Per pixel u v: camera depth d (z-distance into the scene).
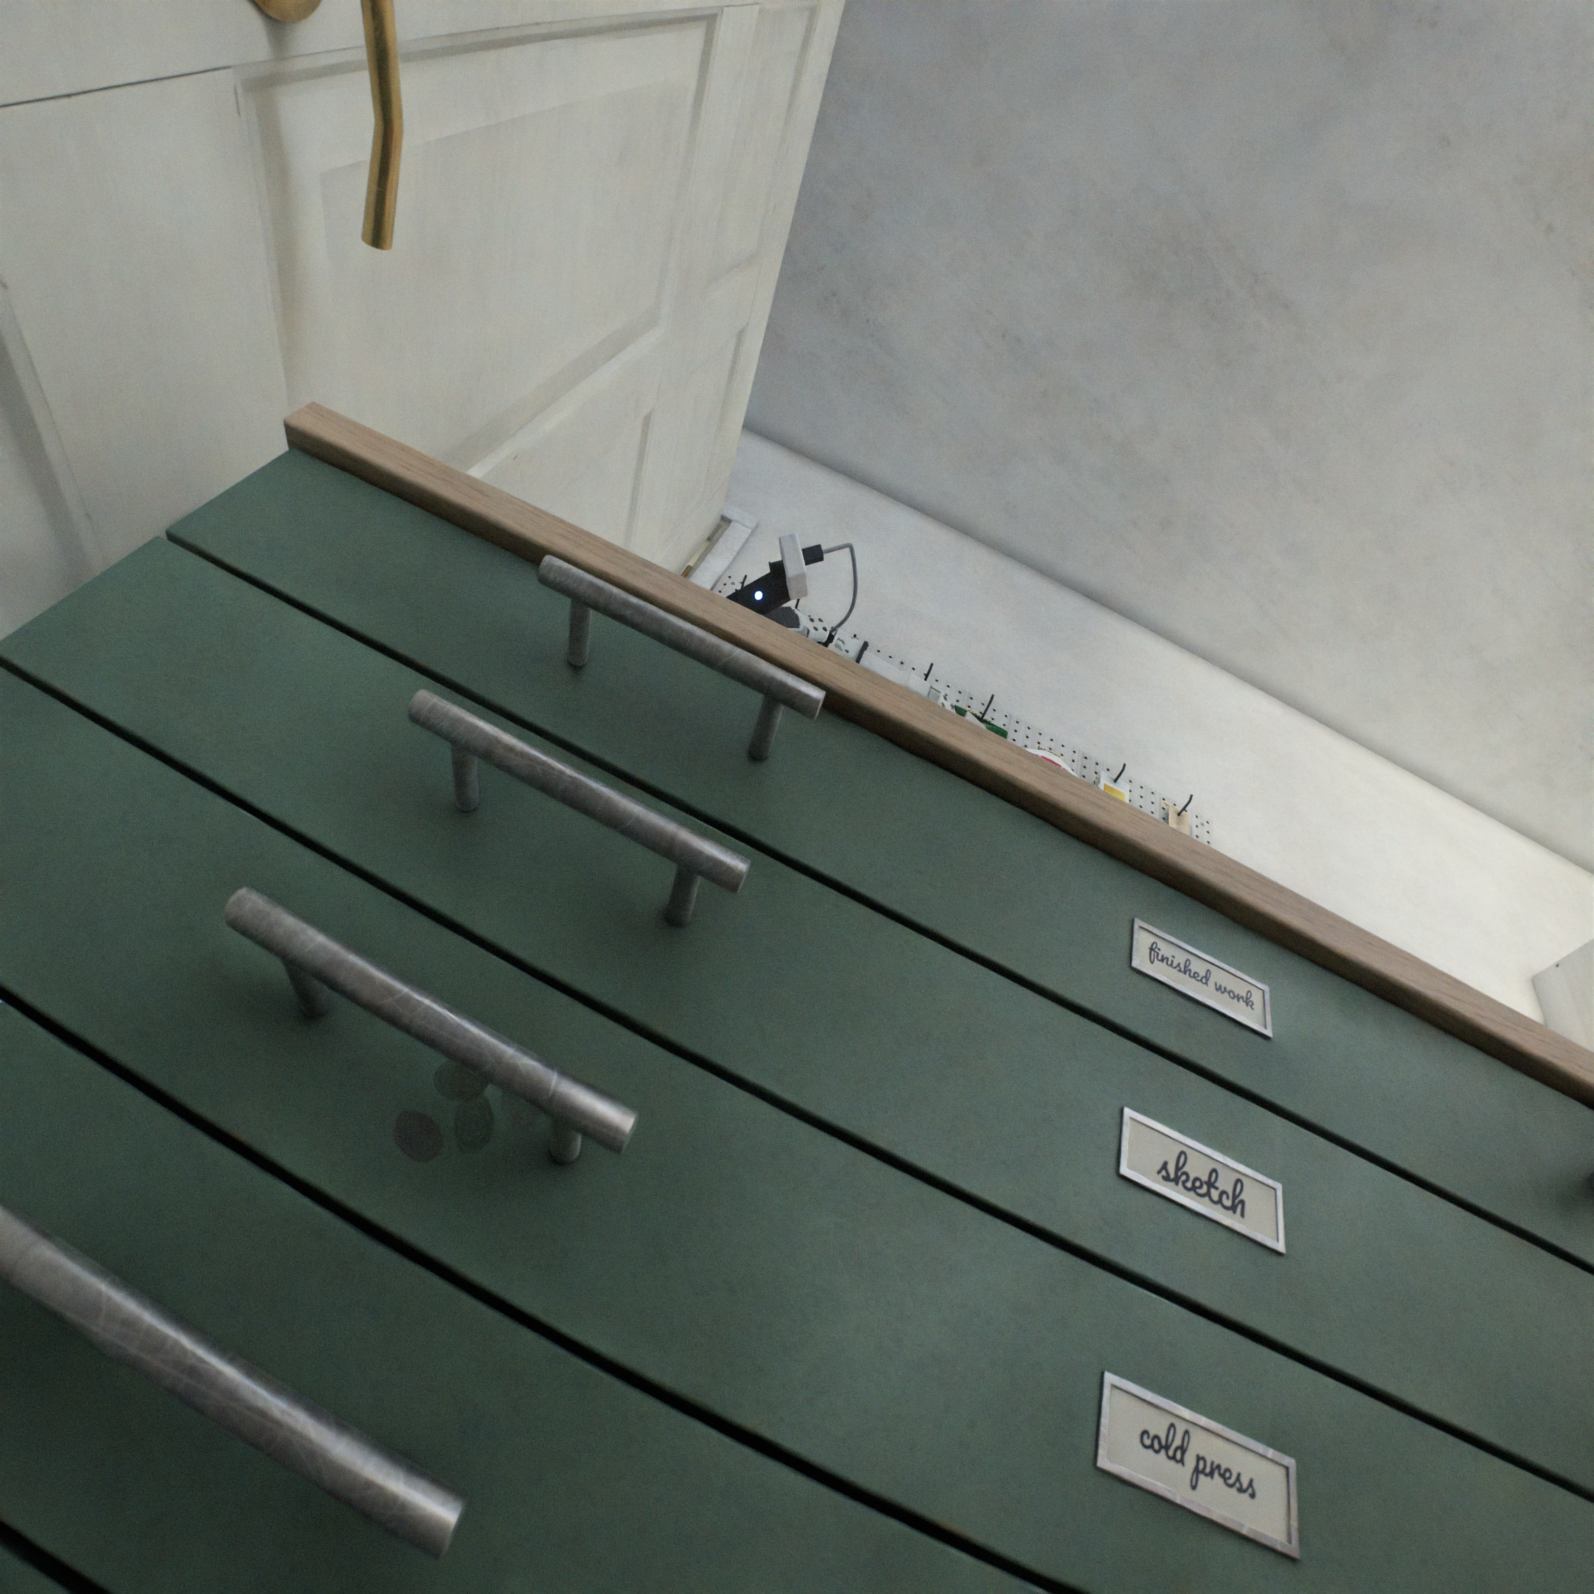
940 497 1.964
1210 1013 0.354
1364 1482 0.252
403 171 0.495
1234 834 1.607
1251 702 1.918
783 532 1.799
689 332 1.104
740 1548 0.205
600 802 0.283
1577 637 1.613
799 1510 0.213
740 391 1.476
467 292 0.613
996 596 1.875
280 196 0.424
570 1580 0.192
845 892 0.346
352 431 0.422
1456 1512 0.253
